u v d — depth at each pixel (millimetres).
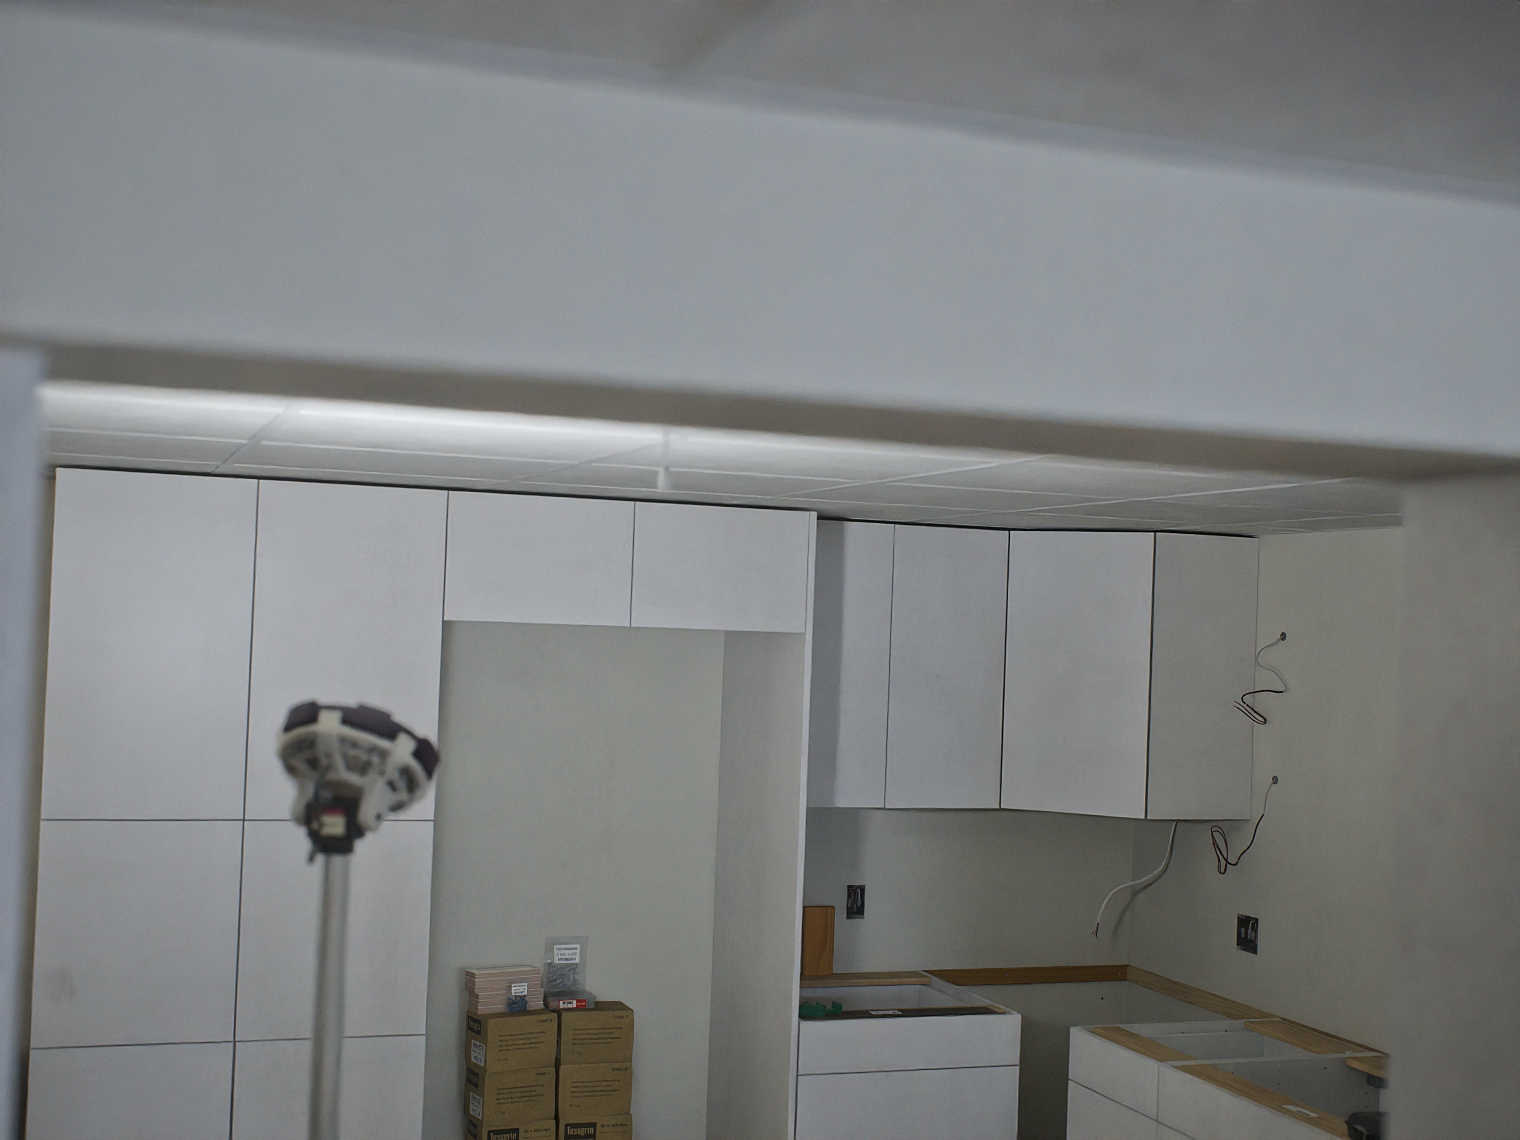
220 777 4334
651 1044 5321
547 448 3428
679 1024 5349
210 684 4328
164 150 992
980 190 1147
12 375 1037
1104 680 5215
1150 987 5669
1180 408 1192
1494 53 966
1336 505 4099
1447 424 1259
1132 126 1129
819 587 5153
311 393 1194
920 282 1134
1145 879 5596
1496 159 1173
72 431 3413
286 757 2320
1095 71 1022
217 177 1000
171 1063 4293
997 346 1150
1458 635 1431
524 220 1055
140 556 4281
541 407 1225
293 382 1140
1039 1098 5720
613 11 951
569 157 1063
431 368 1050
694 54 1016
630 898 5305
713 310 1091
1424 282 1254
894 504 4594
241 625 4352
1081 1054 4806
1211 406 1199
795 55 1013
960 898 5640
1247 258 1209
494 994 5034
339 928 2298
